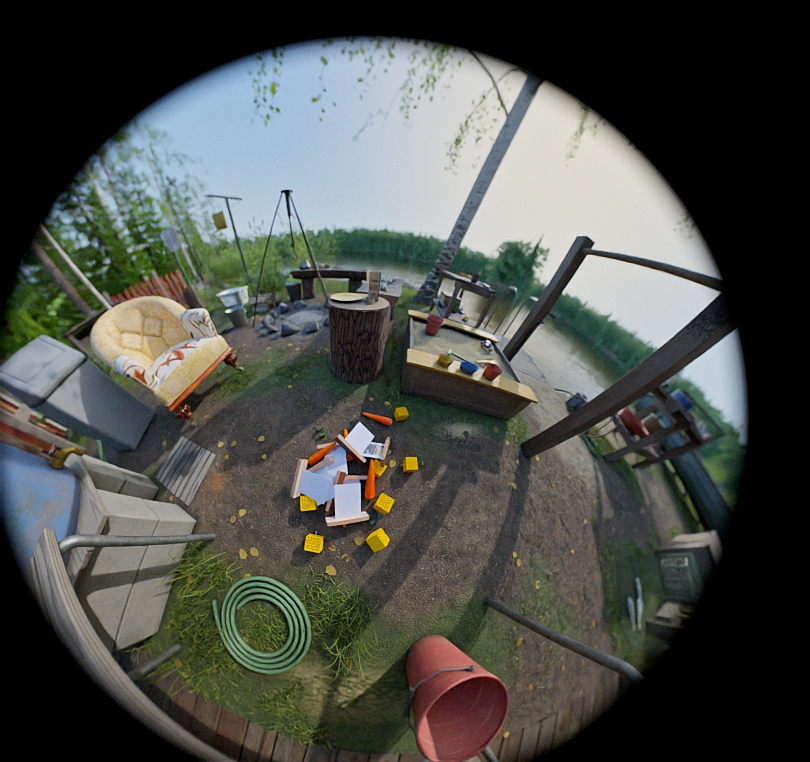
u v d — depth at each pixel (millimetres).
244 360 1117
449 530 554
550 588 337
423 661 208
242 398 883
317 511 578
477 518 579
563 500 592
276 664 205
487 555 481
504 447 805
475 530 546
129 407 521
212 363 742
